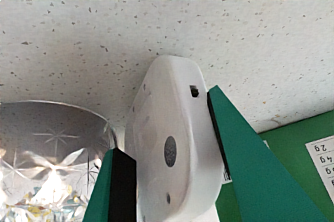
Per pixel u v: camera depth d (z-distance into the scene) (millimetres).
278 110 170
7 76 107
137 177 120
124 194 98
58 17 89
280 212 54
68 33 95
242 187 62
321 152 172
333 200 159
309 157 173
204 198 82
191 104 87
